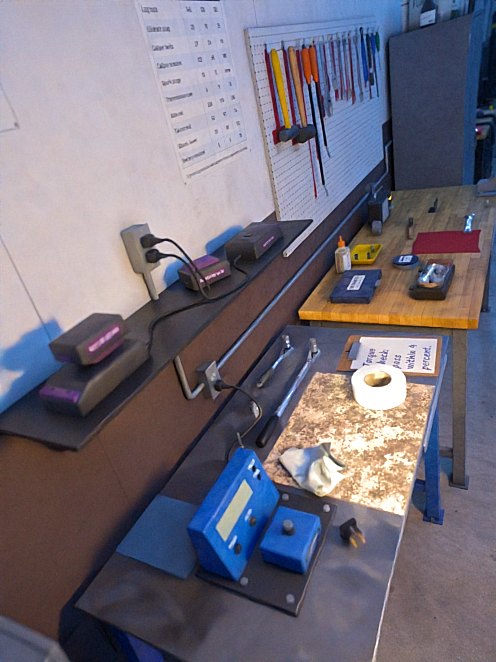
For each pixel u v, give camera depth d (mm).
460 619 1678
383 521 1040
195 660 874
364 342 1671
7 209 864
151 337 1014
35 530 962
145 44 1151
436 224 2558
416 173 3350
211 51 1390
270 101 1698
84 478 1065
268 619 908
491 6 8960
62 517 1019
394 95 3159
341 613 891
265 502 1092
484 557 1843
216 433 1405
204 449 1354
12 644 621
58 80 944
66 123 964
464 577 1792
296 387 1497
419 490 1975
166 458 1321
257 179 1684
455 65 2936
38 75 907
